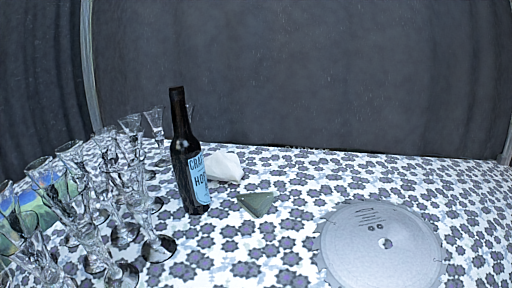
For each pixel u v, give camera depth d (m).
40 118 0.502
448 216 0.264
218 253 0.270
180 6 0.536
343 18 0.454
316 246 0.271
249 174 0.481
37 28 0.381
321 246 0.269
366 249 0.249
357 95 0.530
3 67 0.267
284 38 0.517
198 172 0.322
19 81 0.362
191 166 0.310
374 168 0.471
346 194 0.386
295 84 0.555
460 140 0.445
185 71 0.620
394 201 0.343
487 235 0.177
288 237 0.296
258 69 0.563
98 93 0.768
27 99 0.418
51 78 0.525
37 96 0.473
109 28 0.625
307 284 0.214
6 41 0.244
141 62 0.633
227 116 0.652
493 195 0.259
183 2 0.525
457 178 0.368
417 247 0.225
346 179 0.437
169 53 0.620
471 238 0.193
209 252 0.271
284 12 0.485
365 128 0.554
